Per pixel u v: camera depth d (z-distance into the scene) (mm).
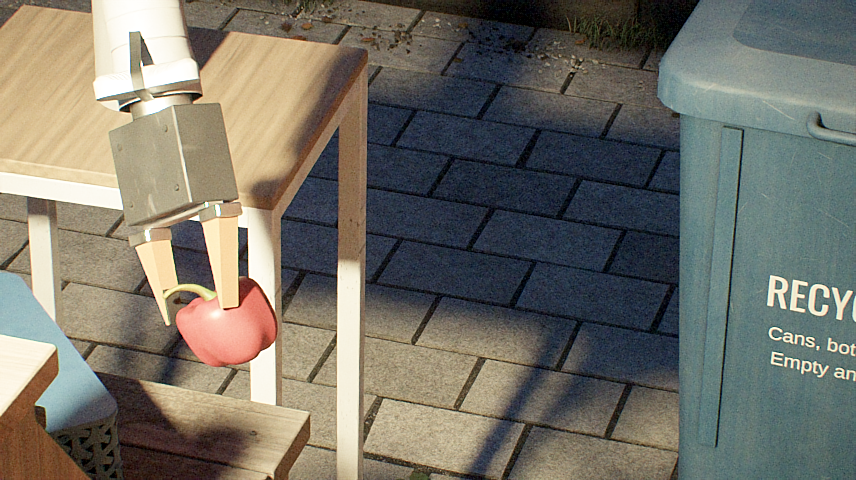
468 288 4184
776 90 2795
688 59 2846
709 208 2921
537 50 4990
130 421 2221
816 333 2962
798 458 3068
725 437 3089
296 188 2619
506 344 4035
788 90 2792
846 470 3052
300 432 2220
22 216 4361
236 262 2149
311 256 4265
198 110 2159
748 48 2850
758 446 3079
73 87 2734
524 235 4345
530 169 4564
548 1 5079
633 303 4154
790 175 2860
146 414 2231
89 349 4000
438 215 4400
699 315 3008
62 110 2686
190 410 2238
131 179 2193
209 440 2198
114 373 3934
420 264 4249
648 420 3854
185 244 4288
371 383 3927
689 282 2995
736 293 2971
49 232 3038
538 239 4334
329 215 4386
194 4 5140
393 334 4050
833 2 2964
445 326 4077
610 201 4459
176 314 2206
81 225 4339
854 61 2825
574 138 4665
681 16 5008
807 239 2897
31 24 2872
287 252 4275
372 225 4363
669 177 4540
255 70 2781
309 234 4329
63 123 2660
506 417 3856
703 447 3110
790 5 2954
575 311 4128
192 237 4309
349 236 2935
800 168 2850
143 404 2245
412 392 3906
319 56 2816
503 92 4828
